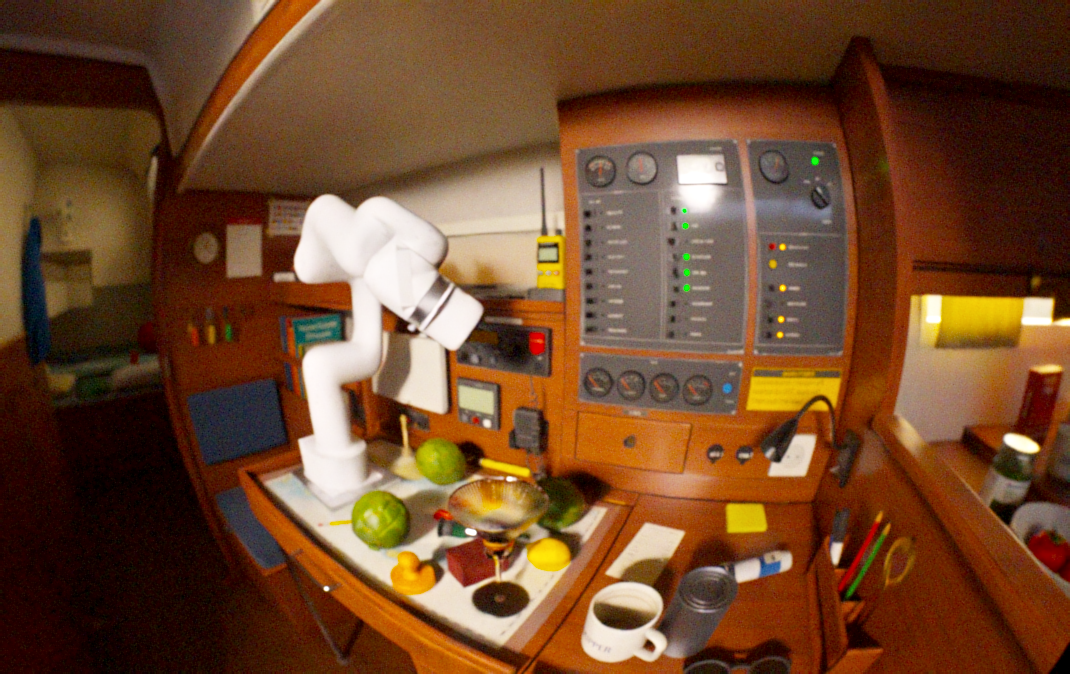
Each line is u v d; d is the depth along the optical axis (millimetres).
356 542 496
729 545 399
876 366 294
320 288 1021
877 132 248
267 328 1251
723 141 506
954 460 223
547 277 792
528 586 408
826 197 391
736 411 525
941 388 327
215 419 995
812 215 427
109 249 1353
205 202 1006
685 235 566
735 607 267
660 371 604
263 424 1164
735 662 179
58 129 696
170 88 750
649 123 581
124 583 579
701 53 422
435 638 287
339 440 652
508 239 997
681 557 410
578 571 430
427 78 568
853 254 385
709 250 544
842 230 393
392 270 476
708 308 551
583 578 413
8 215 533
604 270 654
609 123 623
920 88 200
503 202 1040
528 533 543
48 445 711
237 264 1139
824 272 421
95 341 2248
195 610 660
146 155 1204
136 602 530
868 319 337
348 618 889
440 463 670
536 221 929
